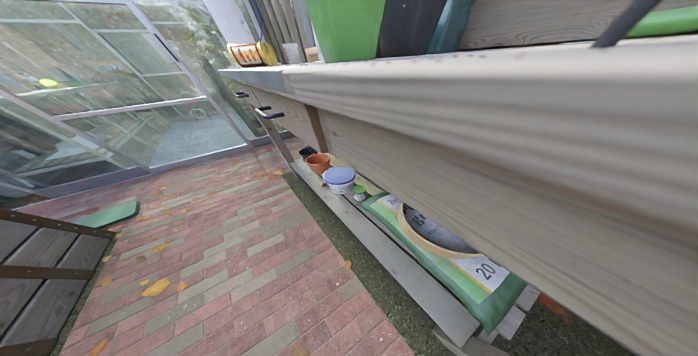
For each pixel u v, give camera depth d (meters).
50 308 0.616
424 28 0.264
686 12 0.205
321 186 0.885
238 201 1.129
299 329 0.566
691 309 0.057
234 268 0.753
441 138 0.053
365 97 0.069
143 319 0.618
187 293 0.681
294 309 0.614
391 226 0.581
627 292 0.068
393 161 0.143
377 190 0.829
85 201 1.242
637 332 0.074
